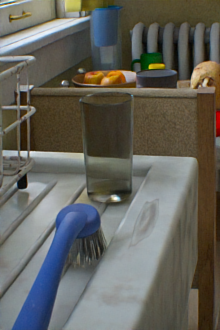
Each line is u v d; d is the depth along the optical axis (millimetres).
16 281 531
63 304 492
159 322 510
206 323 1301
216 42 2221
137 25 2326
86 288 482
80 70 2009
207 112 1158
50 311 434
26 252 584
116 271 503
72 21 2135
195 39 2245
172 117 1181
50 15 2220
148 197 653
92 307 453
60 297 503
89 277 533
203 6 2389
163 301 528
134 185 740
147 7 2450
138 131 1209
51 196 719
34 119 1263
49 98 1244
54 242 492
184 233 655
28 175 793
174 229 586
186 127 1180
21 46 1612
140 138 1212
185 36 2253
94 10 2035
